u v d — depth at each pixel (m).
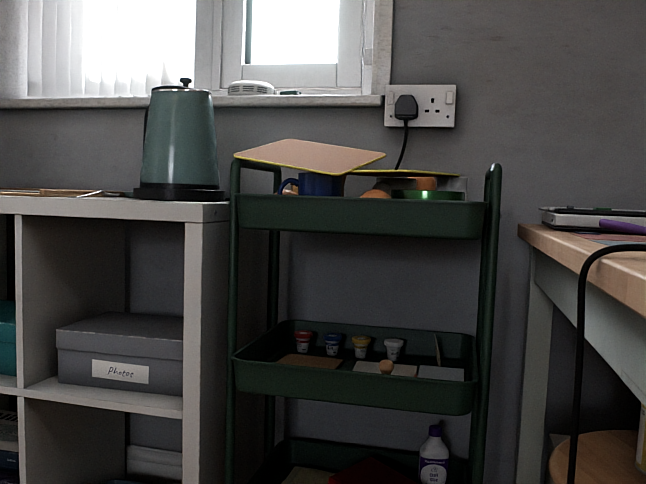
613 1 1.176
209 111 1.143
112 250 1.383
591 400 1.238
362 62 1.511
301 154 1.041
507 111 1.238
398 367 1.138
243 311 1.210
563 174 1.221
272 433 1.290
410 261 1.306
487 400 0.944
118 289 1.416
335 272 1.347
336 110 1.321
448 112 1.233
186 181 1.104
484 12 1.235
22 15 1.593
